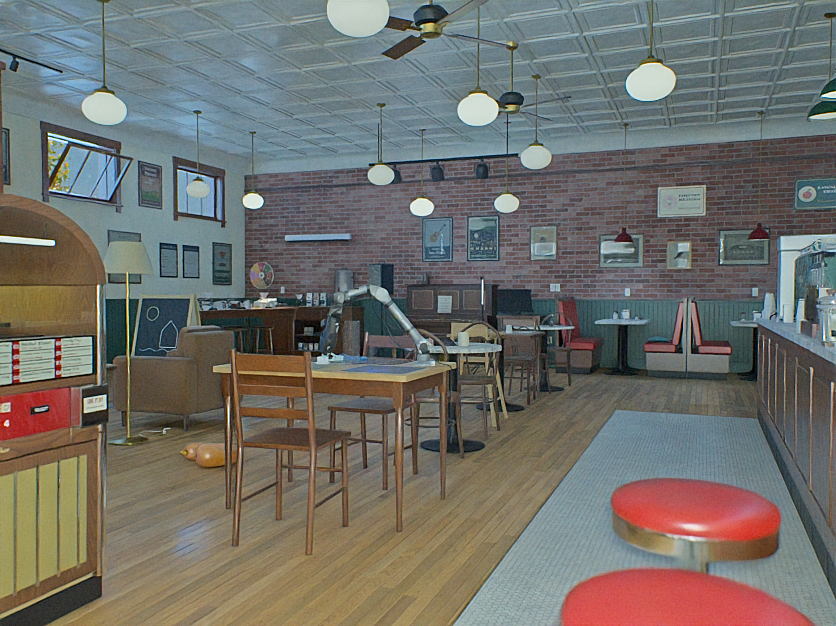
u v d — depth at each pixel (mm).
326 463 4884
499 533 3472
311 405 3169
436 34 5082
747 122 10501
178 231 12067
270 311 10962
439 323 11699
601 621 1020
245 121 10537
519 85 8704
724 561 1497
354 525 3582
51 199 9752
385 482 4223
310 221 13273
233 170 13429
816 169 10338
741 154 10674
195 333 6083
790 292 5913
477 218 12113
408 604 2679
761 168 10583
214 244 12926
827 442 2905
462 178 12185
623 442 5617
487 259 12066
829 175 10281
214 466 4768
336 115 10152
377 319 12815
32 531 2442
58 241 2648
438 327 12025
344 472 3547
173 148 11893
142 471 4675
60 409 2543
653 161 11109
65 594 2599
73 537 2598
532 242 11788
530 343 7868
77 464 2602
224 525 3585
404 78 8395
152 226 11504
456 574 2964
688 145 10928
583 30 6910
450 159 10174
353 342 12534
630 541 1599
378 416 6762
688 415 6894
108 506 3913
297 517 3710
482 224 12084
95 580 2724
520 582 2886
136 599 2731
